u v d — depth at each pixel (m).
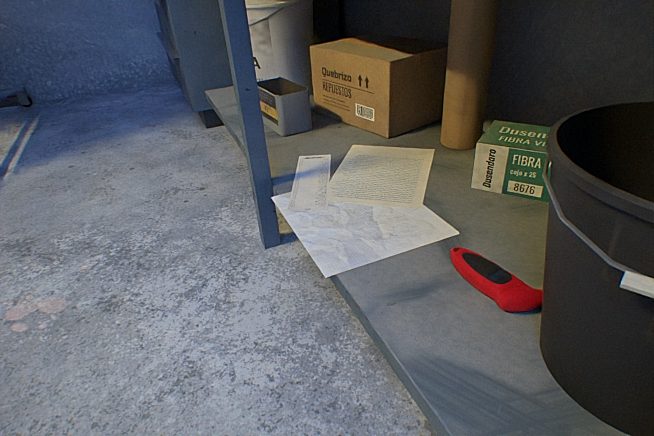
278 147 1.147
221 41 1.645
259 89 1.243
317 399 0.675
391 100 1.096
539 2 0.944
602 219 0.347
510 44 1.047
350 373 0.712
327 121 1.297
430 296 0.626
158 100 2.208
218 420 0.655
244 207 1.207
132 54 2.401
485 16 0.900
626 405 0.416
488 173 0.858
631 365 0.387
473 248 0.717
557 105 0.969
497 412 0.466
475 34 0.919
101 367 0.756
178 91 2.336
